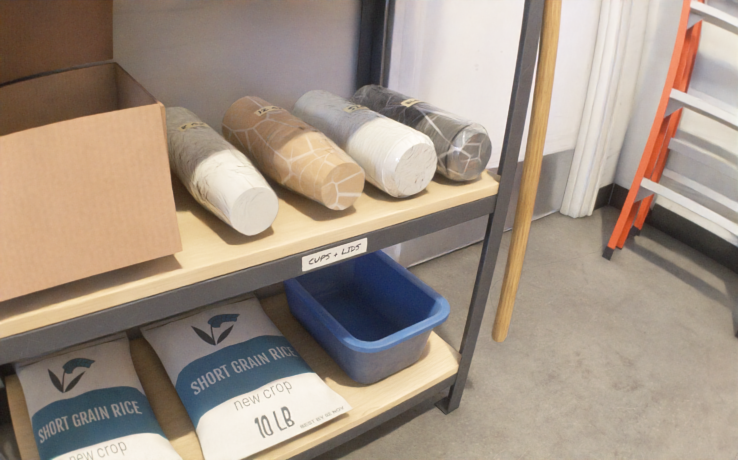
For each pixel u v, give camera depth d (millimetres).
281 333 895
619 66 1603
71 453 575
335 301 1079
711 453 831
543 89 706
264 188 526
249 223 533
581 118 1721
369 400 839
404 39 1008
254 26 819
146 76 744
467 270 1488
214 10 763
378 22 932
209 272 508
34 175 383
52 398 648
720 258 1608
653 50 1664
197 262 506
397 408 860
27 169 379
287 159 614
